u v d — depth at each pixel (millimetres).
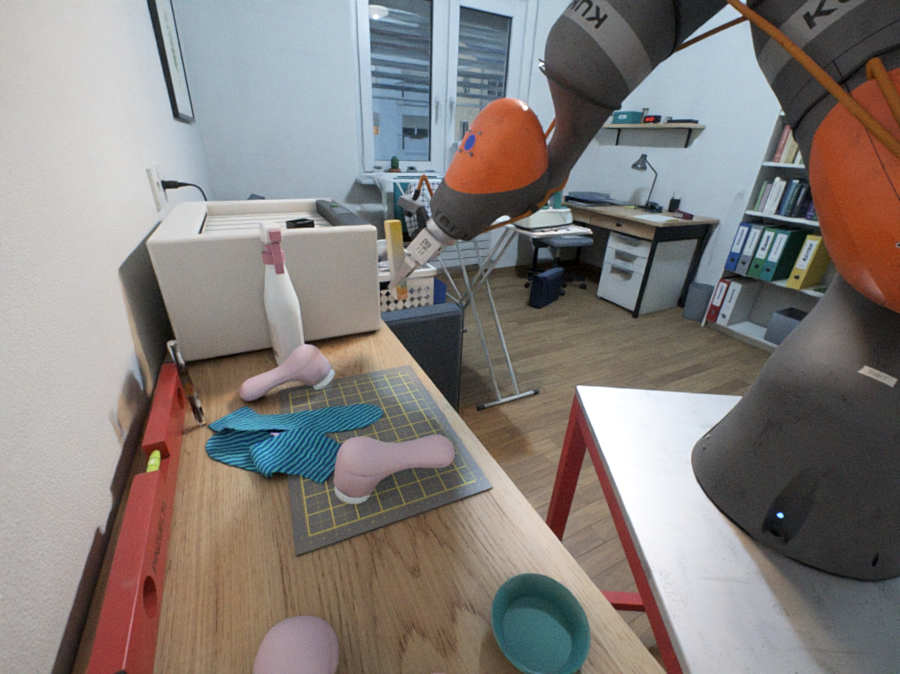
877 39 317
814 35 351
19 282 319
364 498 426
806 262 2250
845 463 390
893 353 382
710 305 2801
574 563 377
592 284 3713
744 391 2130
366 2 2489
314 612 328
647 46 446
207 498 426
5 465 265
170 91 1305
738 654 339
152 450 430
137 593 287
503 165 527
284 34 2370
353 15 2502
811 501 413
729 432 500
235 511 413
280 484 448
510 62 3075
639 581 434
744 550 432
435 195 602
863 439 377
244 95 2408
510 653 299
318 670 243
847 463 389
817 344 425
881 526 390
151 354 637
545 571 369
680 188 3152
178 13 2119
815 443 405
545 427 1789
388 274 1544
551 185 599
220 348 676
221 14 2201
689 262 3087
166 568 354
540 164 545
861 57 325
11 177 333
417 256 638
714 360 2440
